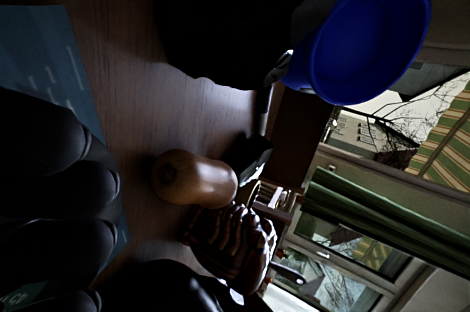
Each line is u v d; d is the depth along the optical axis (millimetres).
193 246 350
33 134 53
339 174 2517
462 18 1818
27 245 84
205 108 284
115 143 181
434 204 2264
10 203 73
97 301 98
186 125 260
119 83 165
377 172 2430
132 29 159
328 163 2523
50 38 114
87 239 88
